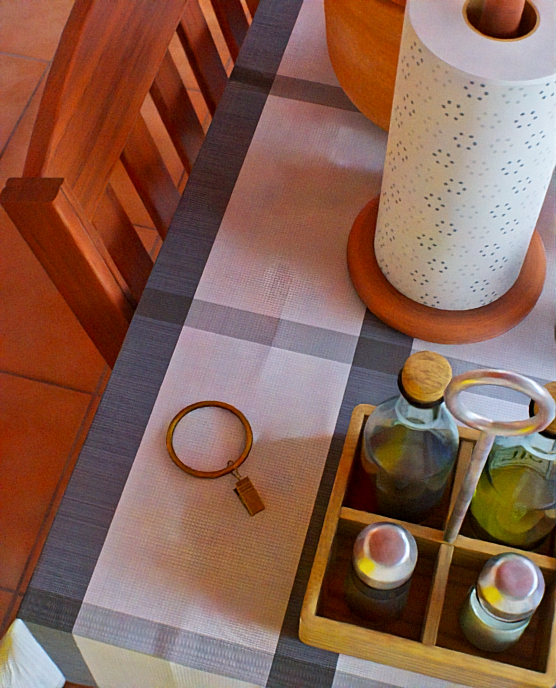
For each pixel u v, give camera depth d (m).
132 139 0.897
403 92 0.675
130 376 0.791
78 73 0.806
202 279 0.837
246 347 0.806
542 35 0.634
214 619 0.698
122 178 1.903
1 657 0.735
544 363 0.802
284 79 0.951
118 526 0.730
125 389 0.785
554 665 0.646
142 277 0.927
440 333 0.799
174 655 0.685
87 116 0.822
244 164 0.899
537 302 0.831
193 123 1.002
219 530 0.730
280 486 0.748
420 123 0.671
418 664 0.663
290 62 0.962
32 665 0.744
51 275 0.816
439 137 0.666
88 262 0.790
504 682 0.650
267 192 0.883
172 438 0.766
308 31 0.983
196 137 1.010
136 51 0.886
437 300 0.796
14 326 1.739
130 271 0.907
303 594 0.708
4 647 0.731
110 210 0.870
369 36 0.802
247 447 0.757
